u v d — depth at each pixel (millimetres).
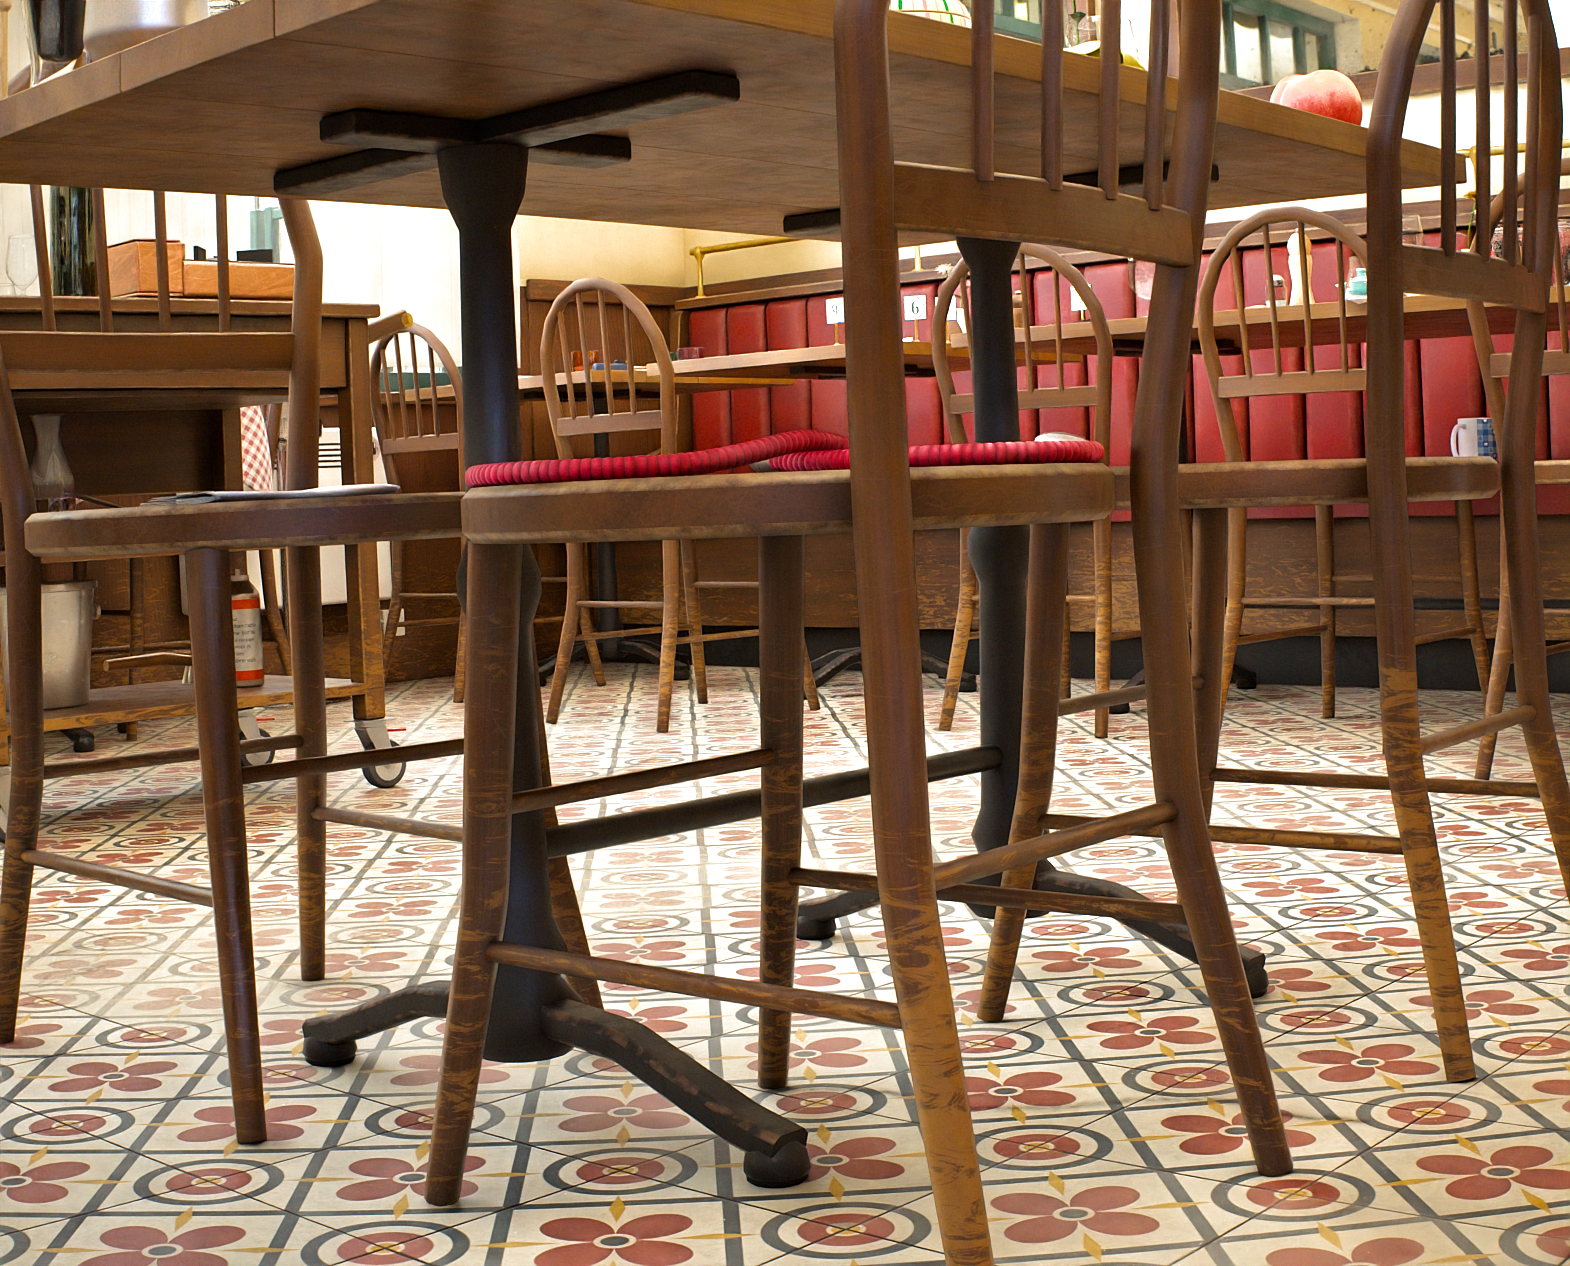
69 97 1333
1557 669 4101
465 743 1326
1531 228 1692
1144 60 5203
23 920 1771
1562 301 2884
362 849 2818
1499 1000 1743
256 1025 1507
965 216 1118
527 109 1447
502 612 1310
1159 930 1864
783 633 1526
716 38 1245
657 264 6236
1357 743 3495
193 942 2221
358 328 3362
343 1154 1464
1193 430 5079
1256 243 4895
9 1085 1647
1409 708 1545
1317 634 4427
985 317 1942
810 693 4407
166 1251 1260
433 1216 1328
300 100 1361
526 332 5866
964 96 1465
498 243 1500
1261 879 2353
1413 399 4667
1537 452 4471
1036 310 5340
